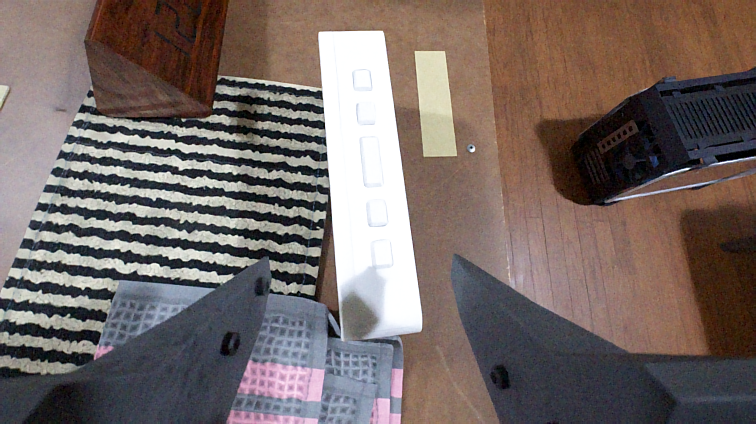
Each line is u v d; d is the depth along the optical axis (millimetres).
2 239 215
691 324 1067
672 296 1089
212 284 209
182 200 223
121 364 67
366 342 193
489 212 235
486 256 226
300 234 220
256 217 222
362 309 146
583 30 1382
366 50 181
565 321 82
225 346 88
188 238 216
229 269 212
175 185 226
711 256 1133
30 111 241
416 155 245
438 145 248
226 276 211
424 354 207
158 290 200
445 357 207
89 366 67
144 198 222
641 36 1387
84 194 221
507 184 1173
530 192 1168
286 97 249
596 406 60
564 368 68
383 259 151
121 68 192
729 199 1197
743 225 1171
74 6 268
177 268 211
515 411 86
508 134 1229
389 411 193
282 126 242
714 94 889
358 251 153
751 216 1182
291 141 239
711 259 1130
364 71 176
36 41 257
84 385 51
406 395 201
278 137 239
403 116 254
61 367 192
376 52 182
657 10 1431
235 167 231
